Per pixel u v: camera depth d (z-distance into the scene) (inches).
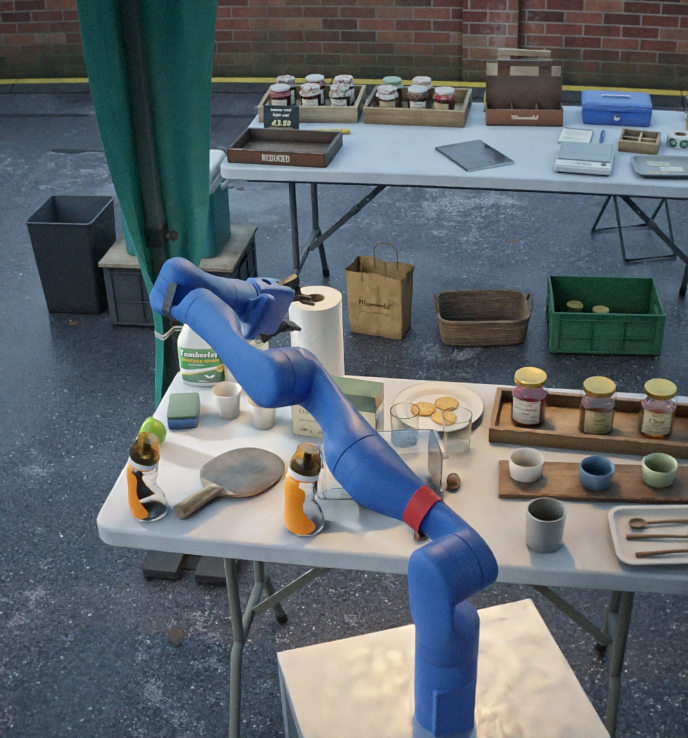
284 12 265.13
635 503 82.30
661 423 87.53
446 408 93.61
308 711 65.67
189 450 90.37
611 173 138.33
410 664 68.69
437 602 58.14
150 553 121.68
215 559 120.55
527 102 155.80
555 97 155.02
